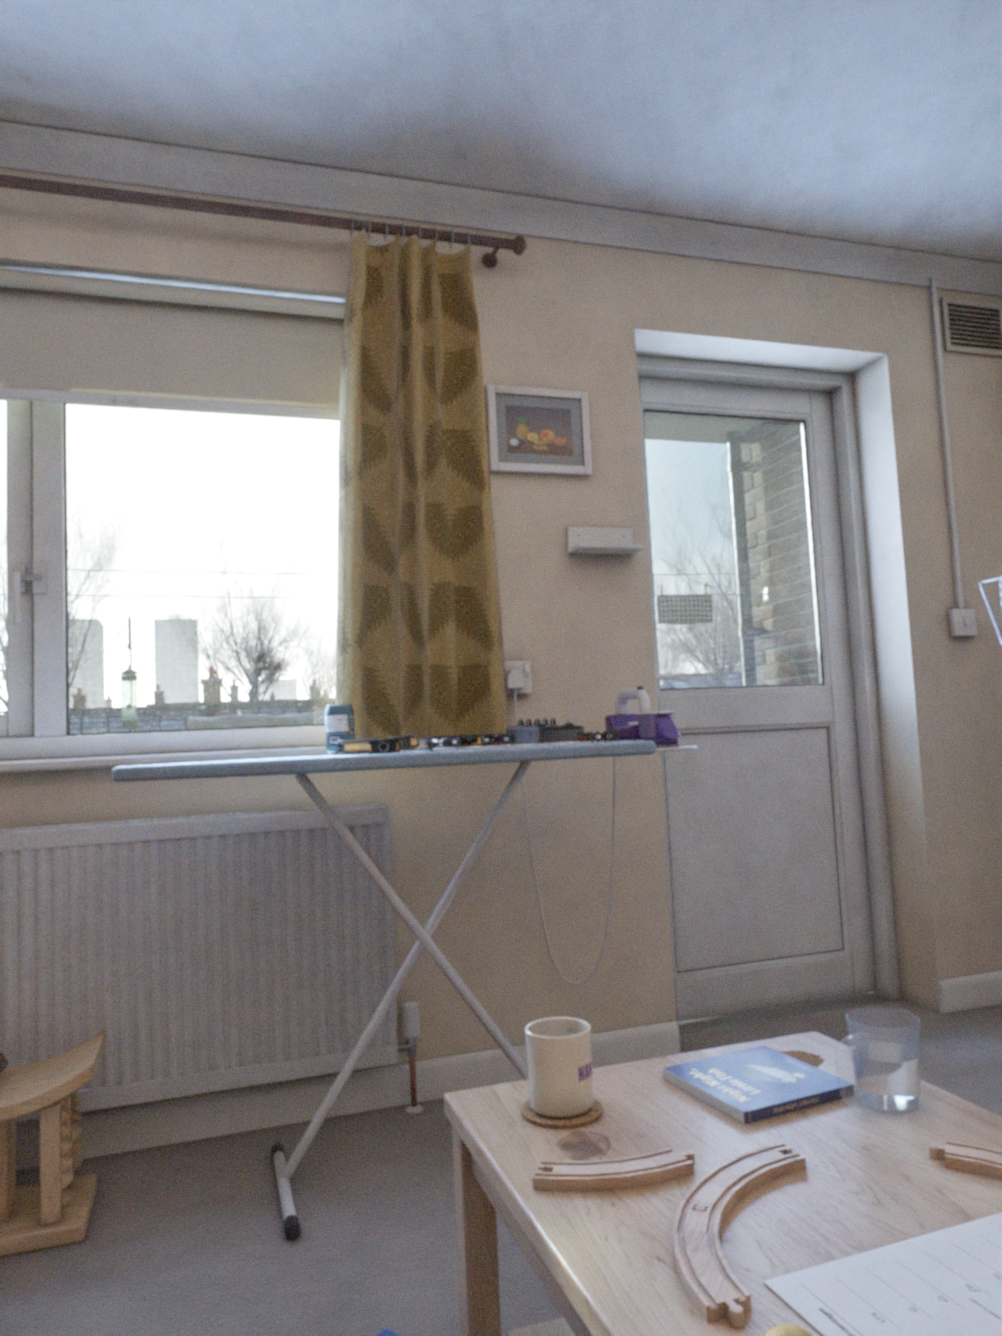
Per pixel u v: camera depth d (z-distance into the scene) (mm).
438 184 2514
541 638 2567
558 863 2523
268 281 2423
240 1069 2138
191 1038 2113
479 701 2442
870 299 3022
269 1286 1570
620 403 2707
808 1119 1092
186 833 2147
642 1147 1039
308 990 2200
